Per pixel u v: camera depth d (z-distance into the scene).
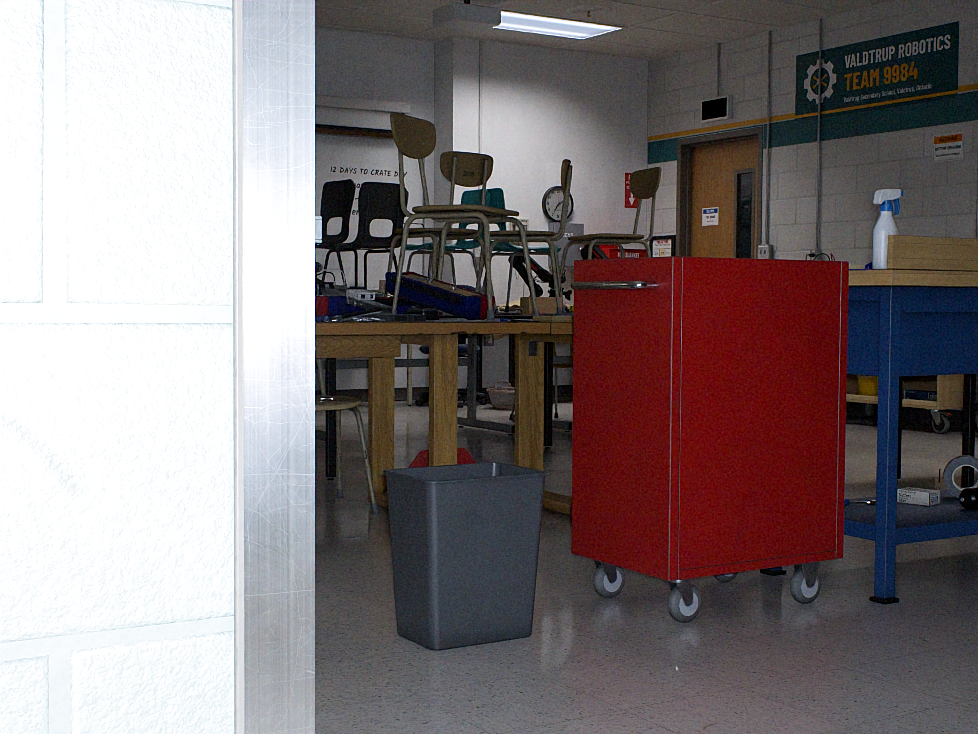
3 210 0.782
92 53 0.805
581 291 3.575
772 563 3.463
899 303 3.594
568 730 2.533
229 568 0.865
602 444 3.508
